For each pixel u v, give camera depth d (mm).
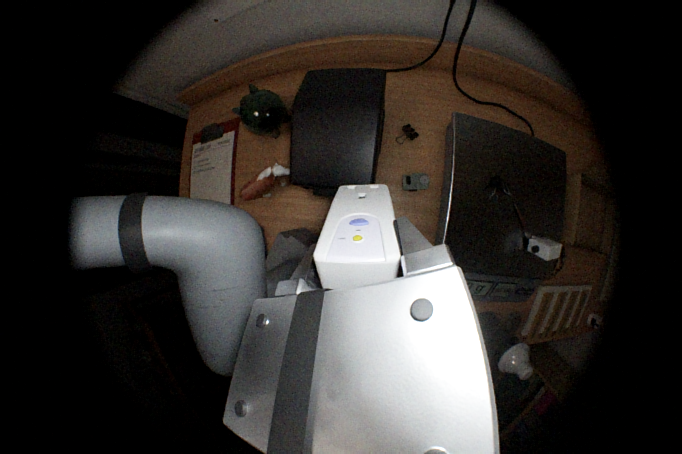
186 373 1463
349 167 220
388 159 318
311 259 102
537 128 232
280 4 150
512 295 276
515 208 227
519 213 221
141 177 1270
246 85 347
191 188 421
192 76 286
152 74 209
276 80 331
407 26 193
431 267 57
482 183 236
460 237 256
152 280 1215
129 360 774
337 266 81
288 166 357
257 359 51
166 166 1253
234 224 106
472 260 256
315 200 357
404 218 89
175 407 1091
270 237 390
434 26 177
